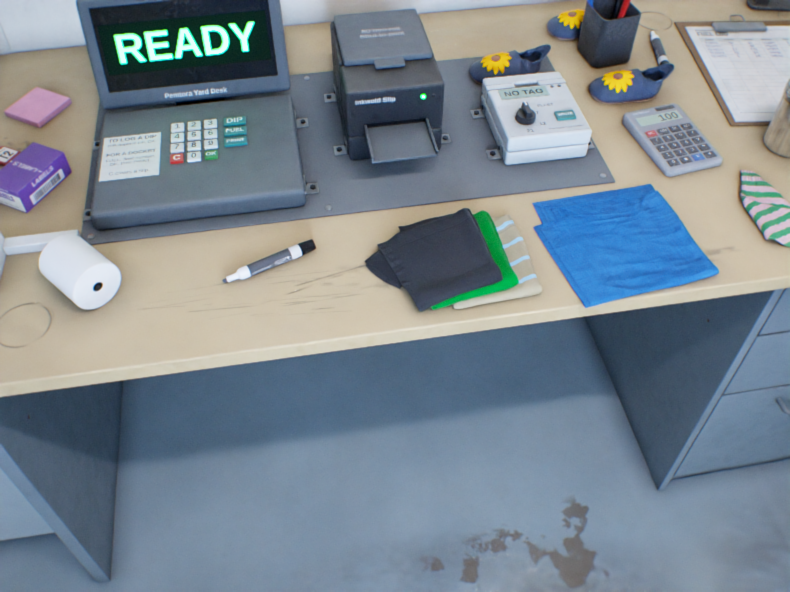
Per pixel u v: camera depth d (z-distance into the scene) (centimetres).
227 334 95.3
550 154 115.3
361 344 96.6
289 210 109.4
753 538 153.8
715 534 154.4
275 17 116.1
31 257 103.9
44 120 122.7
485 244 101.0
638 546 152.9
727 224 108.1
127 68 116.3
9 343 94.4
